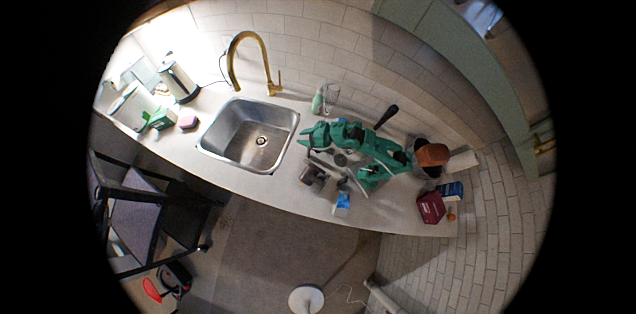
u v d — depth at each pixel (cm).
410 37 25.8
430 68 31.7
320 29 31.6
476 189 50.0
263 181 41.9
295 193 42.8
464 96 33.4
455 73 28.3
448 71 29.2
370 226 43.5
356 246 118.8
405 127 63.6
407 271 75.8
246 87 56.9
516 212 22.6
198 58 44.1
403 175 55.9
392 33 26.9
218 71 53.6
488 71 8.1
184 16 20.7
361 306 91.7
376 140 24.9
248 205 112.9
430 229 47.9
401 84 42.5
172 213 74.0
